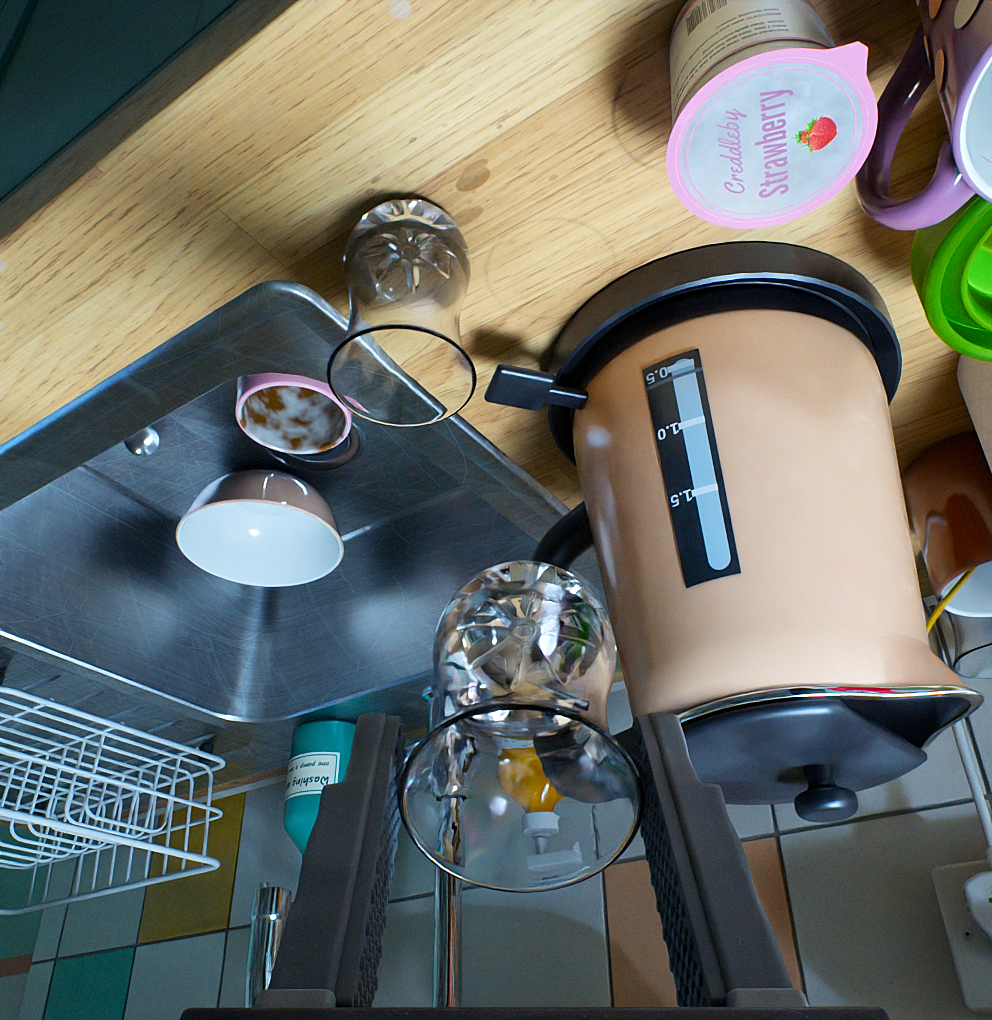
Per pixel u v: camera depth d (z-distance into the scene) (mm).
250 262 444
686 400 416
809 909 685
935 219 321
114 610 844
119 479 874
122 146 392
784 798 419
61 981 1129
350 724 917
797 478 389
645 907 756
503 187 411
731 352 419
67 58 741
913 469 578
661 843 208
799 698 350
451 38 355
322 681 905
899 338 494
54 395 520
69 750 997
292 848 1008
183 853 878
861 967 649
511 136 390
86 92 627
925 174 409
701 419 409
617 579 423
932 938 633
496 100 377
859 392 424
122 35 672
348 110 379
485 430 552
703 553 384
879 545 385
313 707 899
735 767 381
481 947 825
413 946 865
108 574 849
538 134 390
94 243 433
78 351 492
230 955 991
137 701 890
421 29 352
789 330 425
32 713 911
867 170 345
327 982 166
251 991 590
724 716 356
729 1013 149
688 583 384
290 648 949
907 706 415
